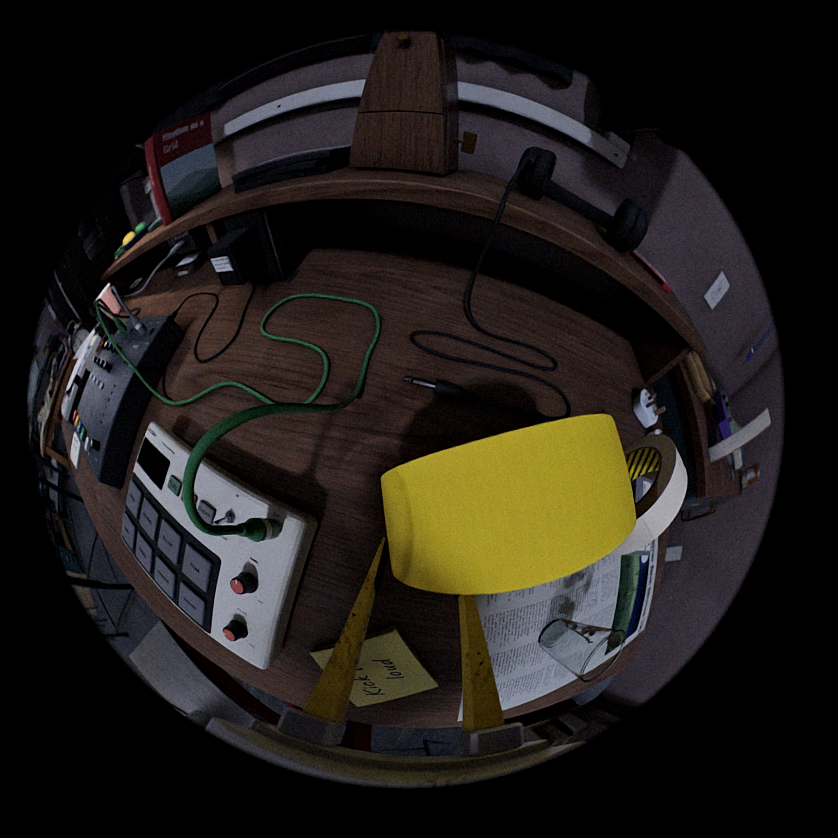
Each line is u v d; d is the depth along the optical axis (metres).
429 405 0.213
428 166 0.150
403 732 0.308
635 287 0.145
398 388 0.218
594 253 0.141
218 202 0.152
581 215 0.216
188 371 0.208
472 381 0.228
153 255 0.363
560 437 0.063
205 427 0.183
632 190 0.131
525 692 0.087
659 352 0.227
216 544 0.110
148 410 0.180
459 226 0.352
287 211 0.313
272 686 0.079
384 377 0.221
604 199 0.186
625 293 0.306
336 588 0.142
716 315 0.169
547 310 0.296
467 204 0.147
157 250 0.368
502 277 0.318
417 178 0.149
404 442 0.197
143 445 0.127
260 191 0.143
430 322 0.257
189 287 0.282
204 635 0.089
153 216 0.232
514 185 0.212
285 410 0.098
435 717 0.078
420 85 0.057
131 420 0.153
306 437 0.191
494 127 0.153
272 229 0.204
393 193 0.150
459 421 0.209
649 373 0.252
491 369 0.236
